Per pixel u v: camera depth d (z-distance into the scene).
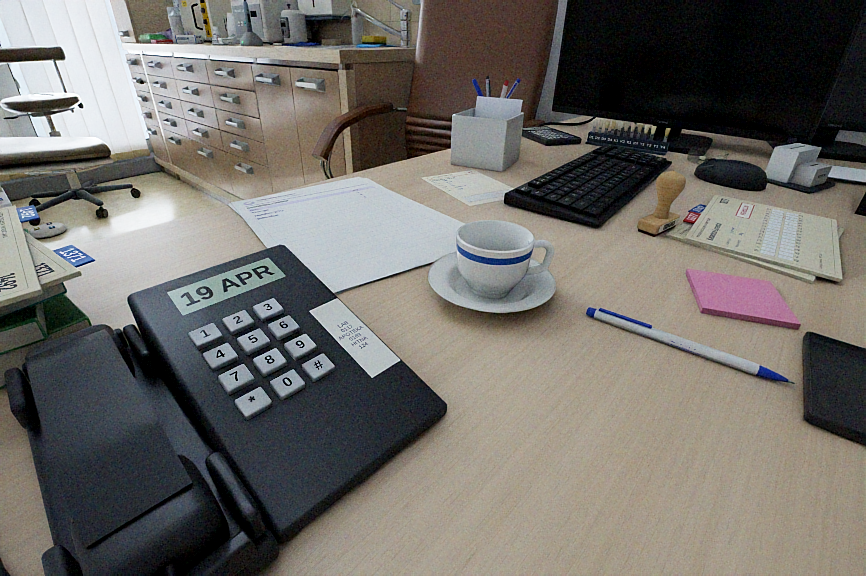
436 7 1.411
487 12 1.327
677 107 0.921
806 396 0.271
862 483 0.223
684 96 0.904
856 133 1.031
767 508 0.212
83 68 2.744
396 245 0.467
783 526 0.203
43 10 2.500
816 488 0.221
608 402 0.275
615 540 0.198
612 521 0.206
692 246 0.484
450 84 1.453
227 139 2.232
